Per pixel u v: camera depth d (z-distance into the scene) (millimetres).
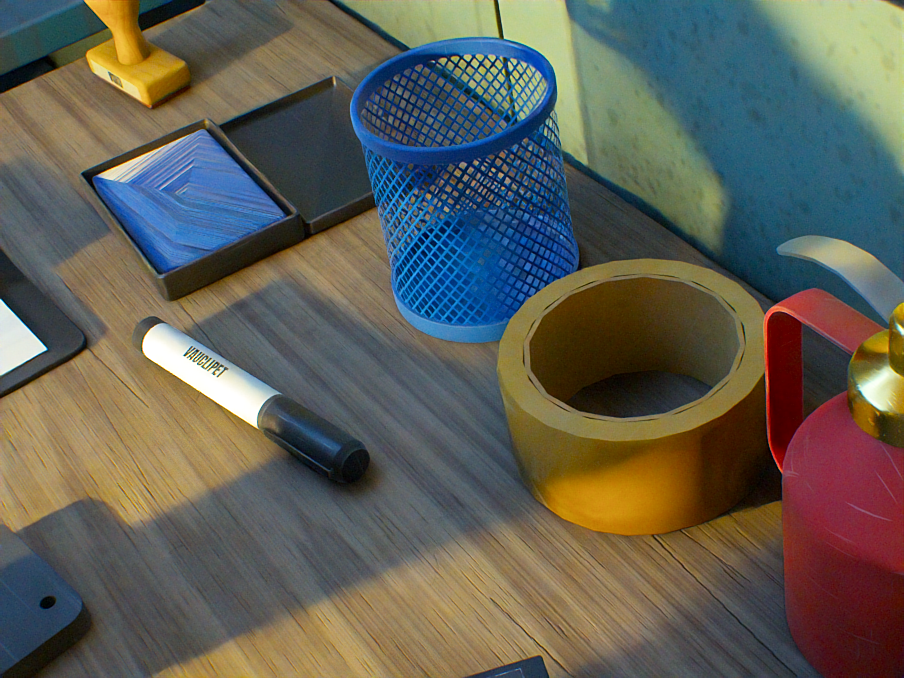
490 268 669
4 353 676
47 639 540
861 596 445
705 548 536
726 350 571
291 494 589
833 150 554
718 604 517
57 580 561
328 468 580
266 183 726
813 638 478
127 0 799
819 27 527
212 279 695
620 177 699
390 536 564
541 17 690
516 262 614
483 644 521
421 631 529
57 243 742
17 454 632
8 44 900
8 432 643
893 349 421
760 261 632
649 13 613
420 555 555
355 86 807
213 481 601
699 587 524
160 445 622
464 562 549
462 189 682
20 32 901
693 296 571
